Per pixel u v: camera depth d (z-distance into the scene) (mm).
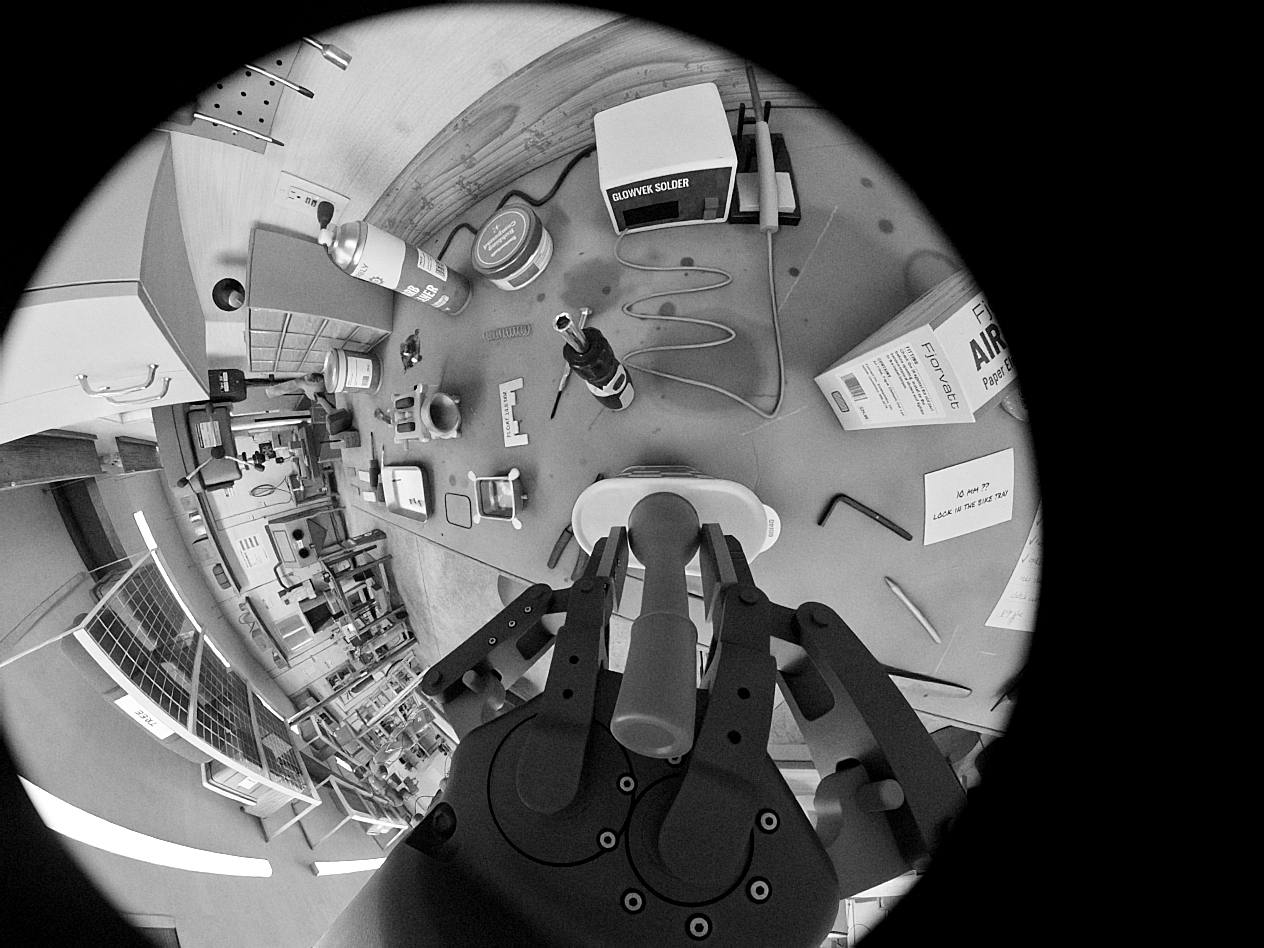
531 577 385
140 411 482
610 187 80
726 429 163
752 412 142
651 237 120
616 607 84
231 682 1152
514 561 396
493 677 67
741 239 75
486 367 300
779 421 129
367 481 668
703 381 160
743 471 165
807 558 139
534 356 254
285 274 189
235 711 1032
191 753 481
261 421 643
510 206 139
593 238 149
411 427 304
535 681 1968
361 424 597
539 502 328
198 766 632
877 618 87
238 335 375
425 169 115
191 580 1869
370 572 3053
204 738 580
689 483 88
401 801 1215
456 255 244
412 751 5089
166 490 1614
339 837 1463
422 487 489
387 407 485
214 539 2290
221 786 562
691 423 183
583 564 306
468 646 74
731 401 151
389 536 2828
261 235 124
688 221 89
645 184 68
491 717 62
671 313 150
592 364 111
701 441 183
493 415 323
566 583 345
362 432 606
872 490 82
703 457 186
